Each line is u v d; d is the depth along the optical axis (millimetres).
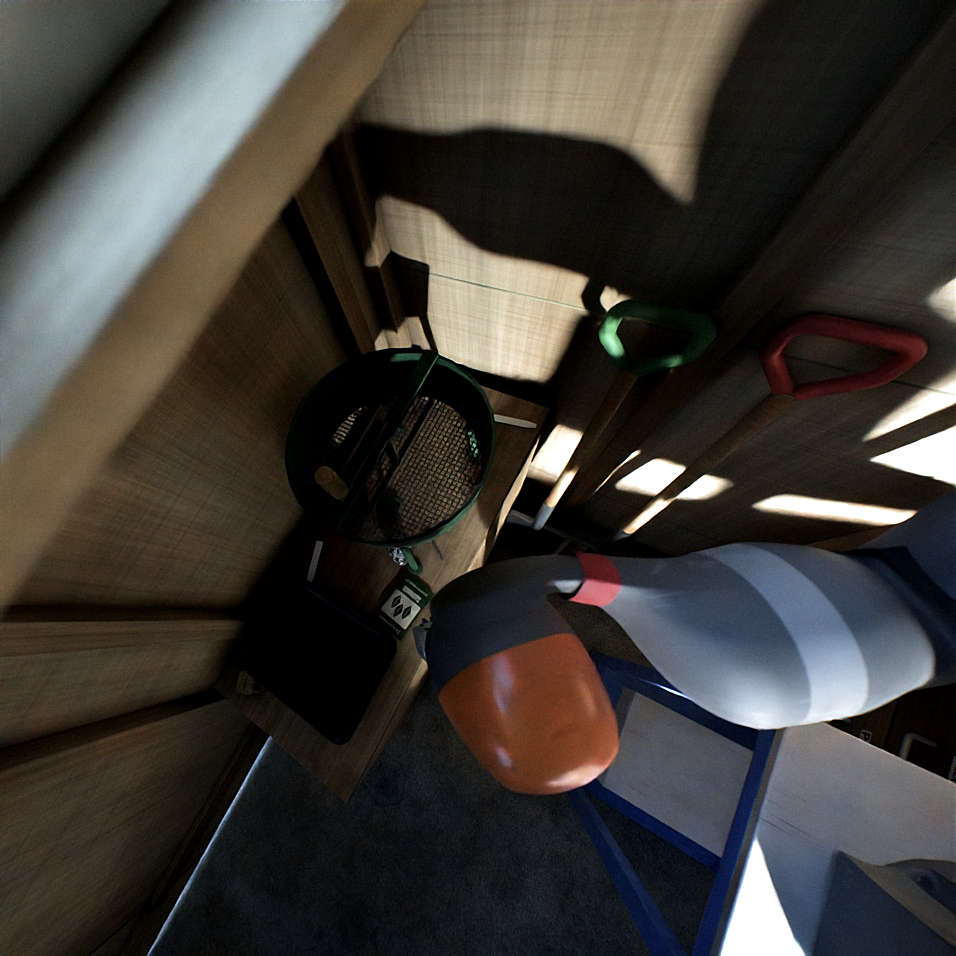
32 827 639
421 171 559
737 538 1017
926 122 286
